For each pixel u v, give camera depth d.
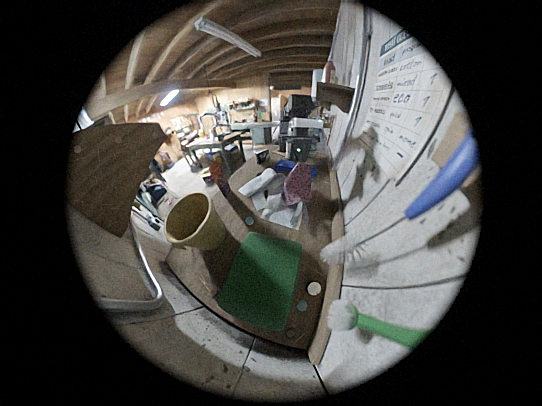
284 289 0.196
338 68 0.443
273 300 0.172
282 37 0.517
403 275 0.051
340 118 0.514
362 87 0.197
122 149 0.103
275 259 0.255
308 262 0.283
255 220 0.405
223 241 0.340
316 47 0.647
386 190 0.140
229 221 0.402
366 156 0.230
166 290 0.134
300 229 0.371
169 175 2.508
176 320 0.070
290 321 0.158
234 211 0.437
